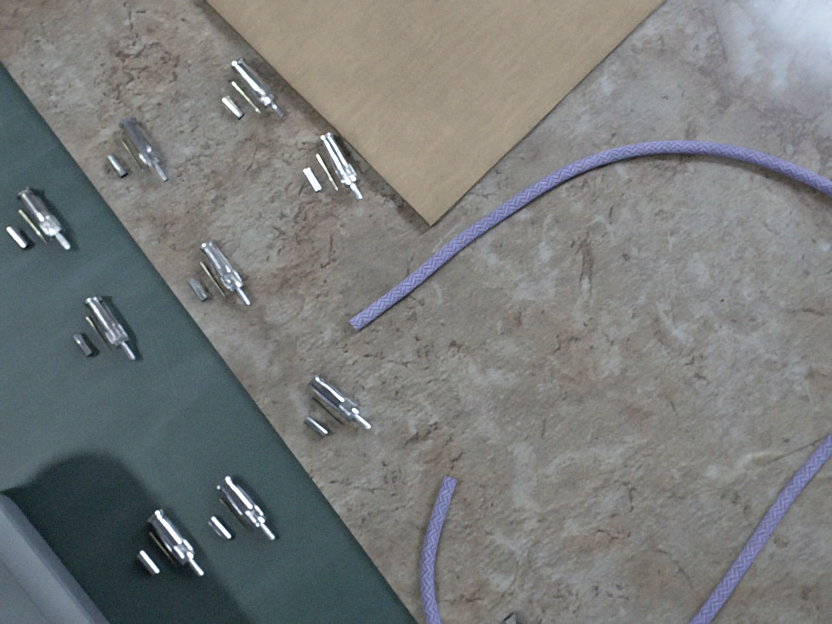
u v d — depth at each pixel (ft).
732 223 1.342
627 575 1.275
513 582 1.272
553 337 1.316
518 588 1.271
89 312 1.317
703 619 1.253
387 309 1.317
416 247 1.329
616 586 1.273
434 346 1.311
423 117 1.340
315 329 1.312
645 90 1.365
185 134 1.345
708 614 1.254
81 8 1.367
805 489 1.295
